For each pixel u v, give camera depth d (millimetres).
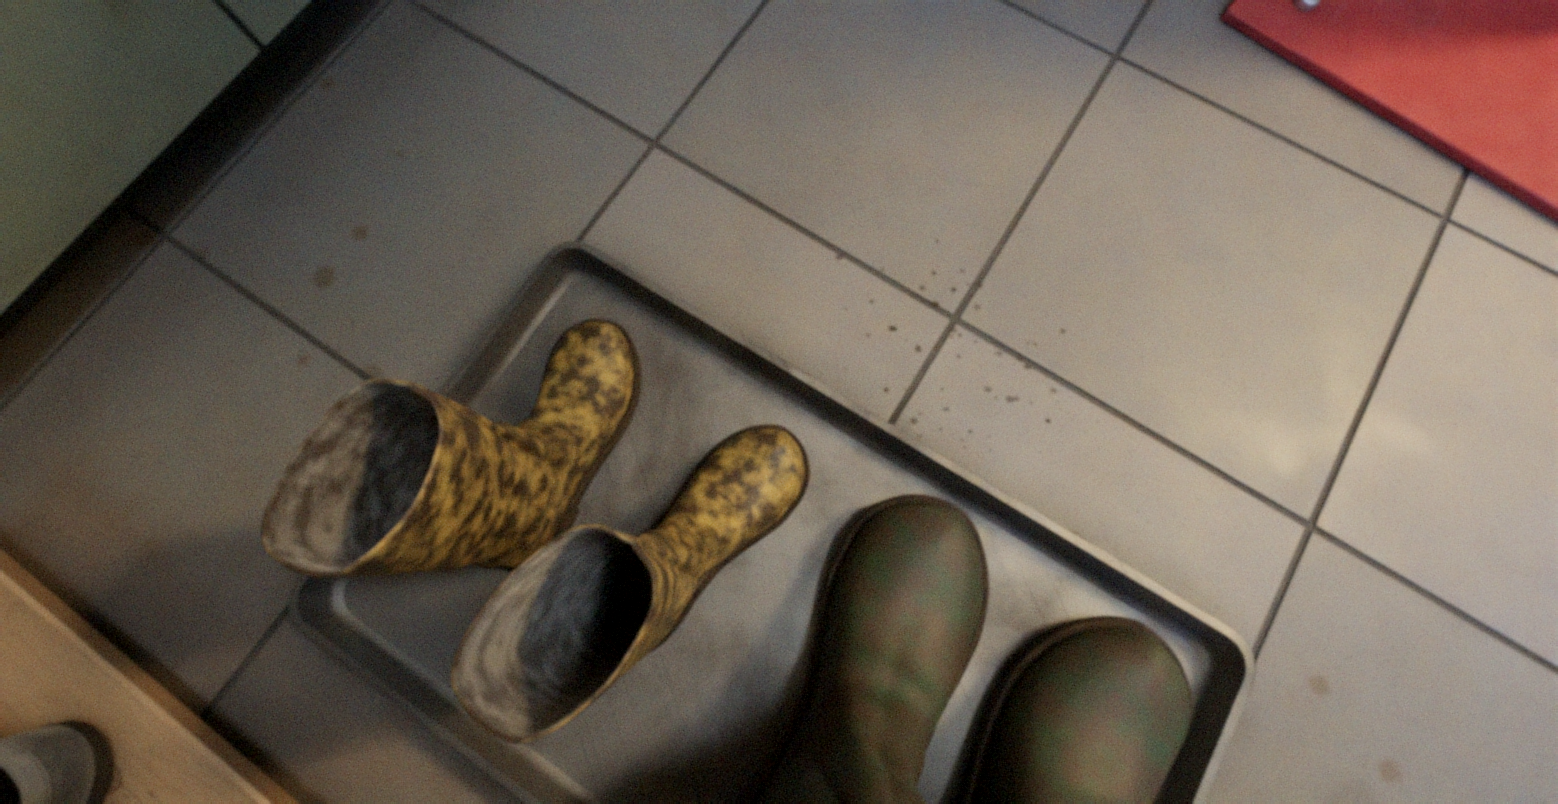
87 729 432
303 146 620
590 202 601
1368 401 546
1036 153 608
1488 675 492
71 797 403
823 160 609
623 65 638
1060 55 635
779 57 638
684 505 473
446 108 629
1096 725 432
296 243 595
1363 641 499
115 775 434
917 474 533
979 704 490
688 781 480
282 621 515
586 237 592
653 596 277
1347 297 568
